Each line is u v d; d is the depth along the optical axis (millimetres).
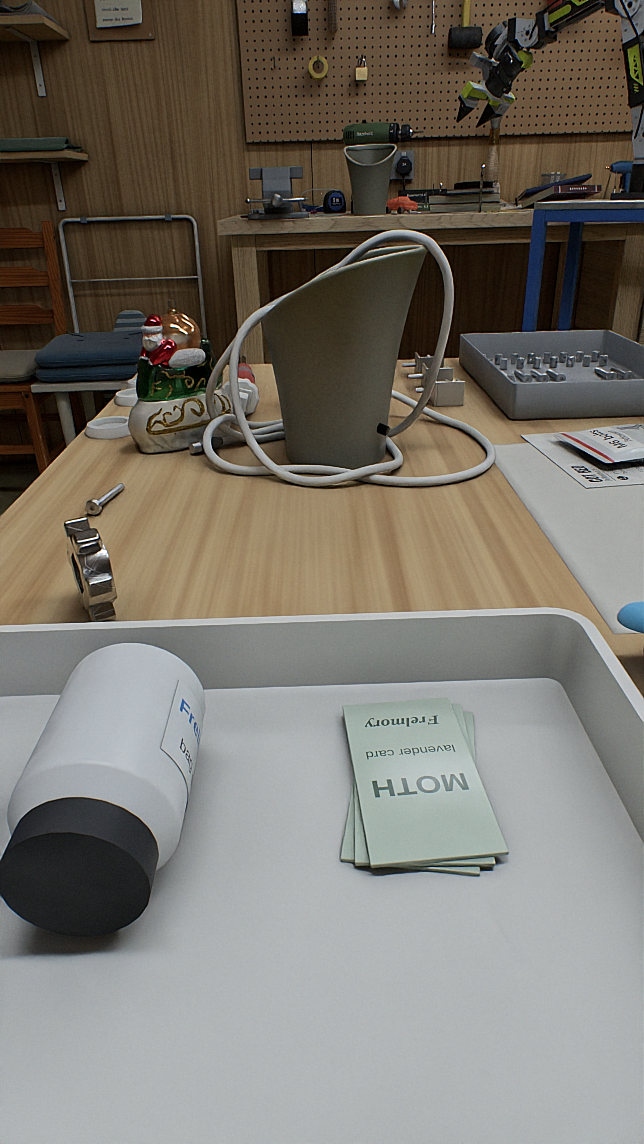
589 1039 206
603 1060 201
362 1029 210
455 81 2386
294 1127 188
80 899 225
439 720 322
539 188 2115
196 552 504
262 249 2058
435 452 682
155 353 666
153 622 346
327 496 590
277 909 246
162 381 675
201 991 221
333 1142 185
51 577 476
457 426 743
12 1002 220
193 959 231
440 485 606
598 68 2378
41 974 228
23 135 2453
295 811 285
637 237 2065
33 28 2160
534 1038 207
